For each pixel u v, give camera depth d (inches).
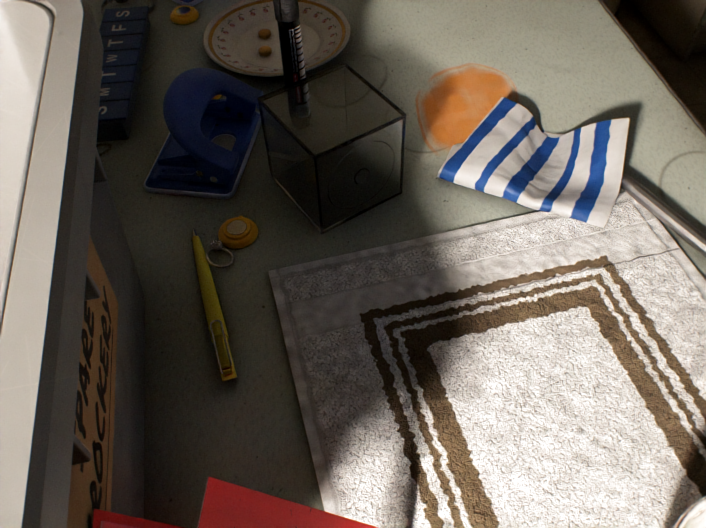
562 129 21.20
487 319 16.37
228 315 16.85
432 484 13.75
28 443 6.37
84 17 11.43
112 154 20.98
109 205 14.01
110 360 12.17
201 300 17.18
